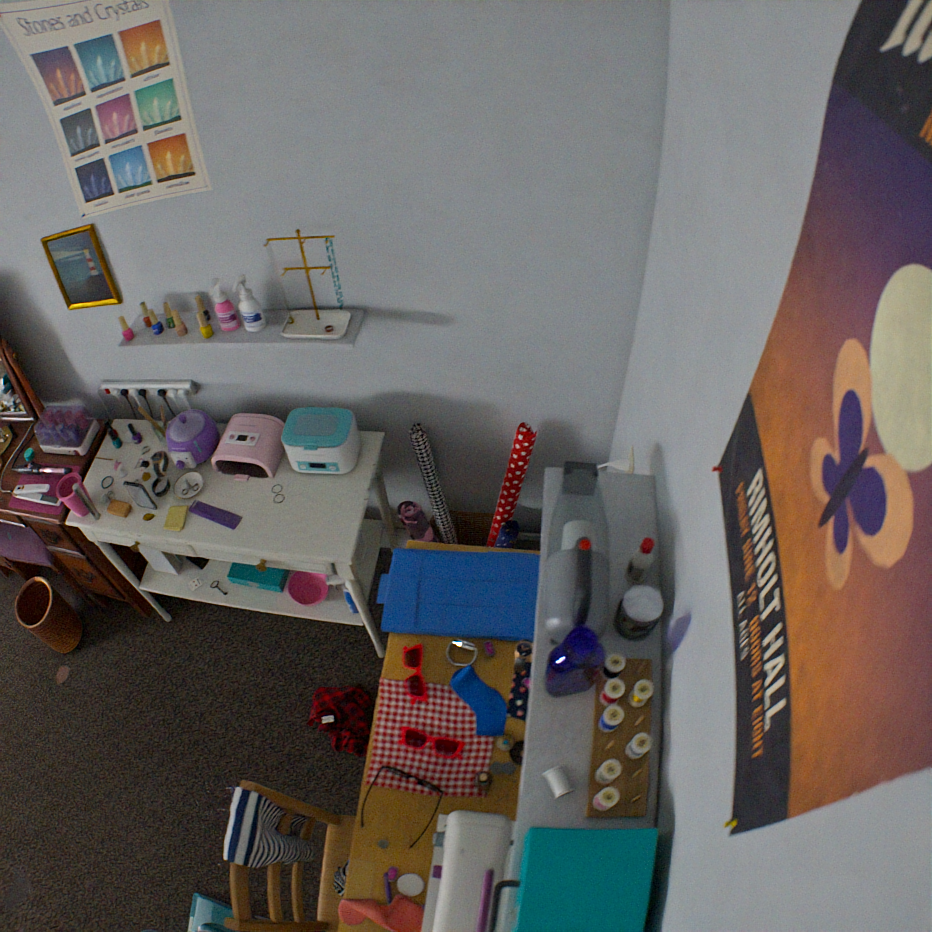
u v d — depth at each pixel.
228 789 1.919
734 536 0.669
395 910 1.048
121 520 1.704
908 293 0.292
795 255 0.492
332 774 1.966
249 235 1.417
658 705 0.911
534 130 1.133
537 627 1.005
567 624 0.908
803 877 0.316
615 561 1.070
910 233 0.275
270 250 1.451
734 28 0.533
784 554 0.515
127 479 1.797
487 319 1.561
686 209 0.940
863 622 0.345
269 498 1.730
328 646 2.260
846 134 0.335
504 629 1.445
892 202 0.291
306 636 2.286
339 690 2.108
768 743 0.473
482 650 1.442
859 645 0.344
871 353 0.357
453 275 1.465
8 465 1.873
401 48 1.002
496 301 1.512
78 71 0.982
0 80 0.994
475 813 0.975
